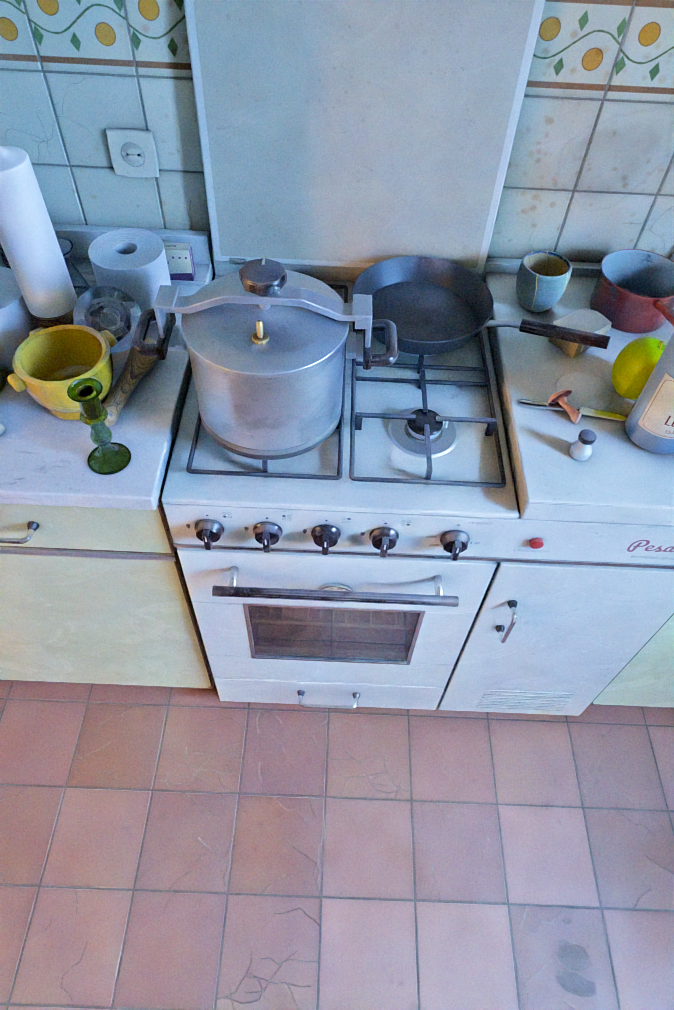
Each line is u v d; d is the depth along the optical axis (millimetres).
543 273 1226
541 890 1440
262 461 982
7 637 1389
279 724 1638
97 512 1025
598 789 1571
